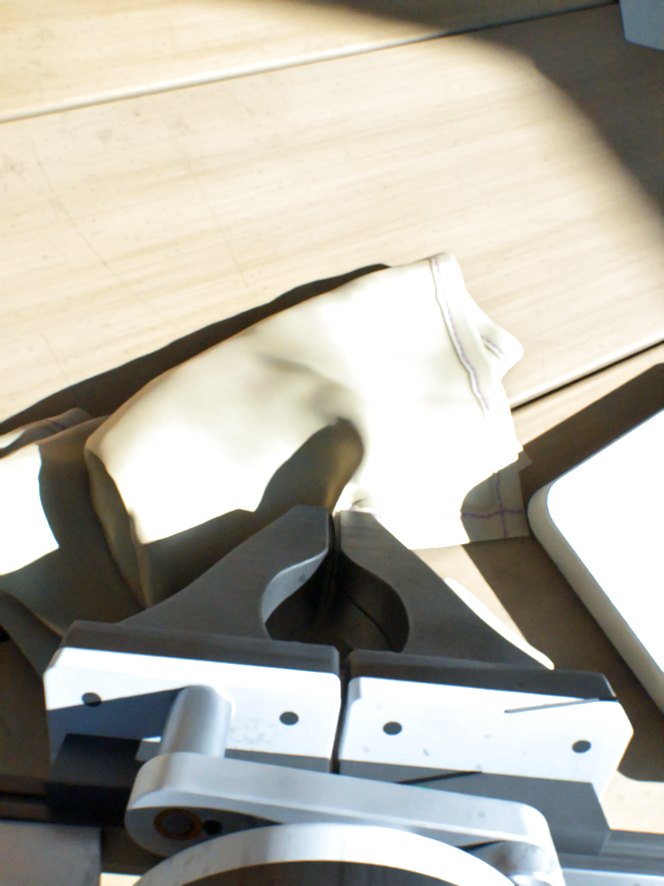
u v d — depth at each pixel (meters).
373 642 0.145
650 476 0.220
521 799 0.097
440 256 0.226
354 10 0.294
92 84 0.247
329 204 0.246
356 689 0.095
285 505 0.177
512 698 0.097
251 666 0.097
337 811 0.078
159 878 0.072
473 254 0.250
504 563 0.202
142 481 0.160
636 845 0.098
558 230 0.263
